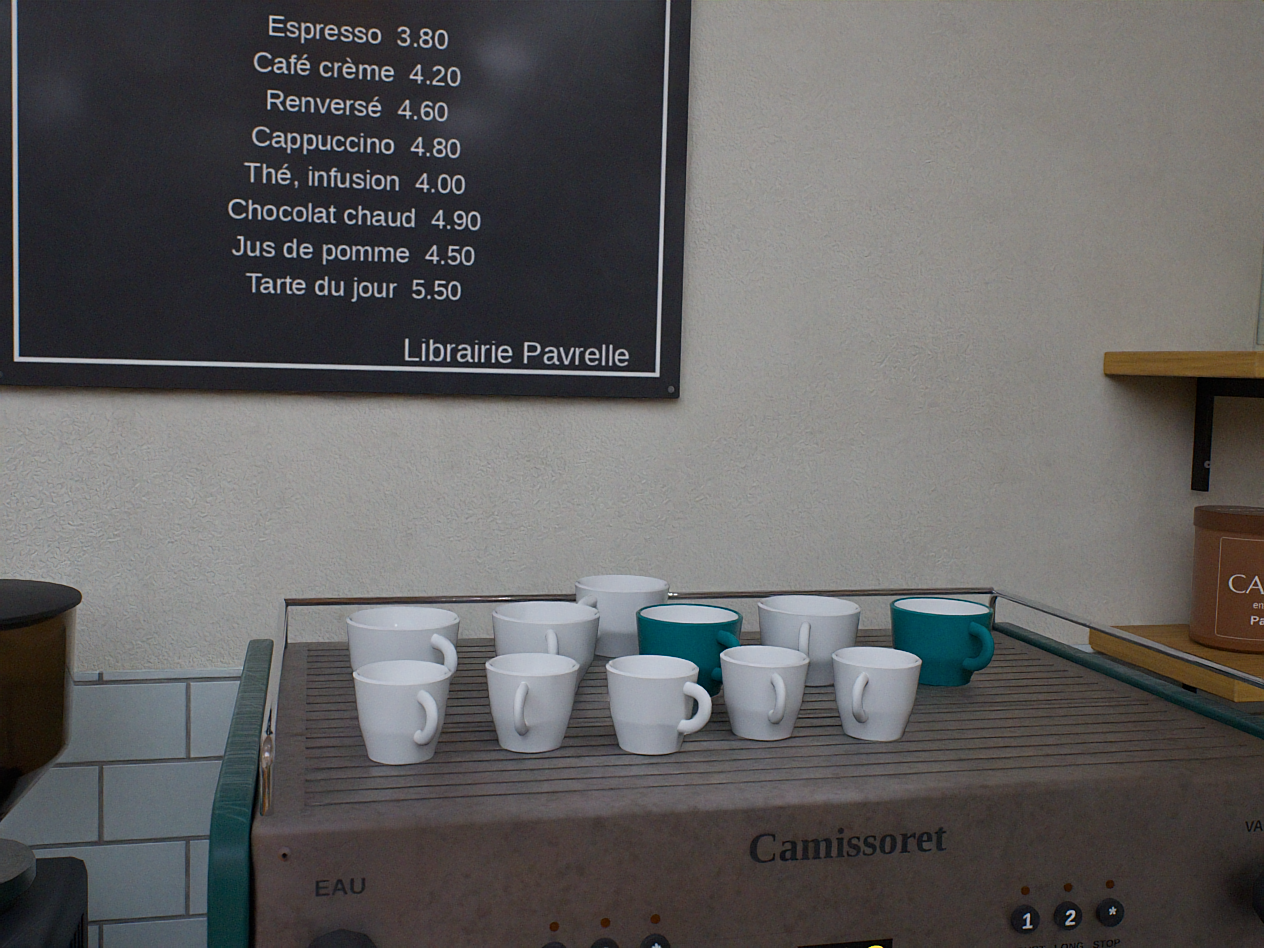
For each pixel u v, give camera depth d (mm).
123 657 1169
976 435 1348
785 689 854
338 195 1168
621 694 838
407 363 1194
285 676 1026
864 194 1299
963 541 1354
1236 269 1405
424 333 1195
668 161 1236
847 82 1286
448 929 726
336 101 1162
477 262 1201
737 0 1254
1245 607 1263
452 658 915
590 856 742
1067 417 1371
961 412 1342
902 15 1294
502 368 1214
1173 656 1005
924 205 1315
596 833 742
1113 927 826
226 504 1179
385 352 1188
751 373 1286
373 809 729
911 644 1044
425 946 723
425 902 722
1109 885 822
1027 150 1337
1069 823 813
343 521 1205
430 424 1217
